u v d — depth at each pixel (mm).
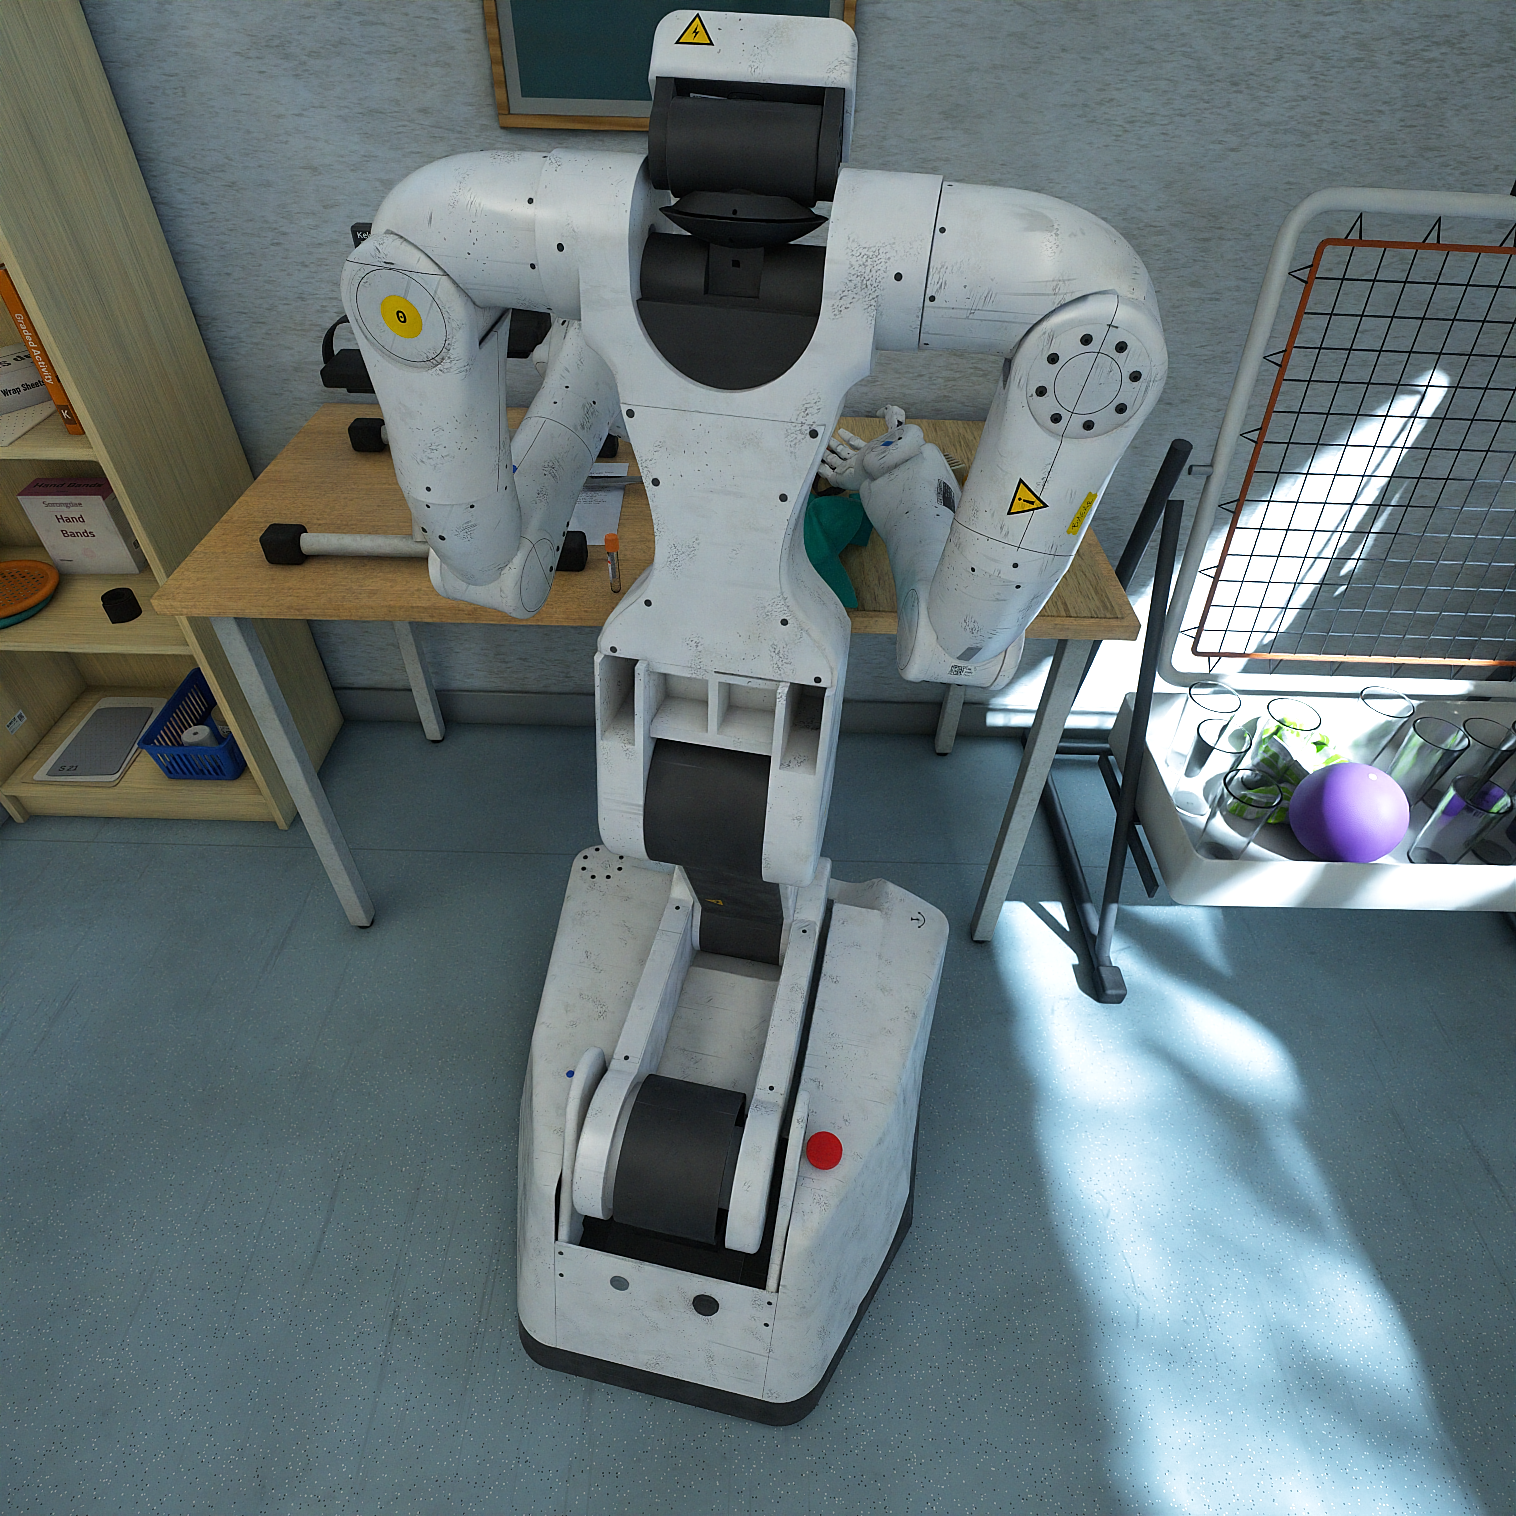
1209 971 1653
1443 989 1636
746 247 577
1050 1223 1327
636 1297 1023
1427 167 1333
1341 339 1504
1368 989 1633
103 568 1688
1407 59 1244
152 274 1374
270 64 1262
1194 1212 1342
